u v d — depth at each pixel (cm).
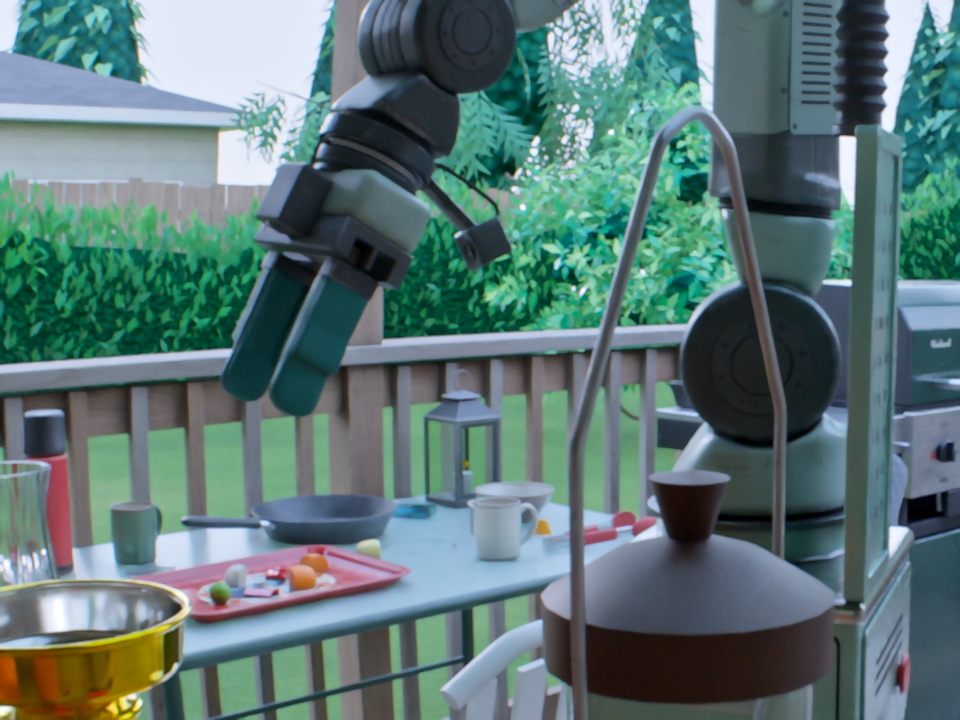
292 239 70.9
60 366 216.7
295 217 69.0
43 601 55.1
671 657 33.5
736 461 97.2
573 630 32.7
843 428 103.5
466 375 298.7
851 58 86.8
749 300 96.9
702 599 34.4
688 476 36.4
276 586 201.6
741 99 97.1
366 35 74.5
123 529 207.7
